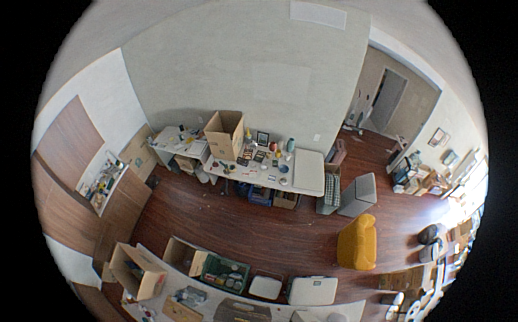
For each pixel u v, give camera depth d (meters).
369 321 0.607
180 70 1.407
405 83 1.984
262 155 1.853
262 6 0.746
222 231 1.906
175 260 1.146
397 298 0.563
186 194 2.274
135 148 2.099
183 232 1.837
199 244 1.744
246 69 1.305
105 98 1.185
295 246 1.760
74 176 0.674
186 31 0.989
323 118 1.525
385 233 1.658
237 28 0.959
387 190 2.226
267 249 1.746
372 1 0.261
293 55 1.083
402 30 0.384
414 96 2.035
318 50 0.973
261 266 1.582
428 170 1.807
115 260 0.531
